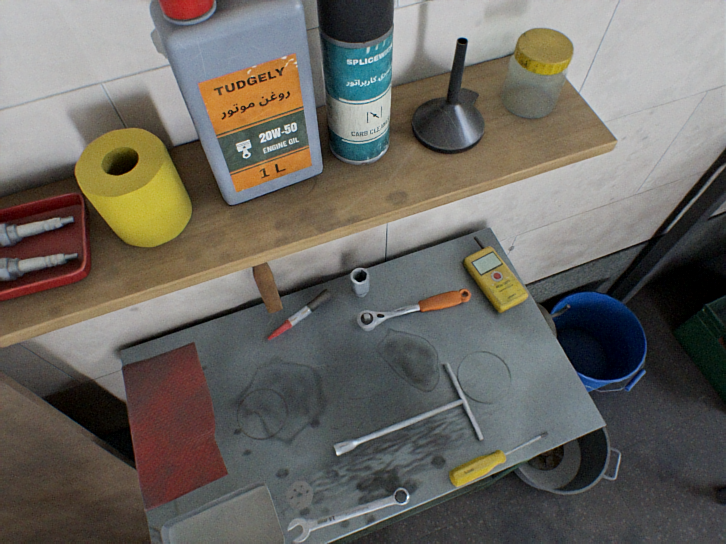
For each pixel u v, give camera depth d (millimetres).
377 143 543
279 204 538
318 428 818
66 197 524
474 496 1500
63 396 974
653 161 1050
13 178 537
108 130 532
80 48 452
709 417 1600
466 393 842
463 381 852
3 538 1024
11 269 479
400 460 793
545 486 1507
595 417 821
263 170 507
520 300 902
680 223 1313
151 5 386
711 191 1192
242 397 843
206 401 839
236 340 891
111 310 495
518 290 905
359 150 543
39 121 495
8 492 883
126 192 445
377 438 809
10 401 690
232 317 912
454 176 553
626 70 764
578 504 1485
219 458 795
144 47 473
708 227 1537
